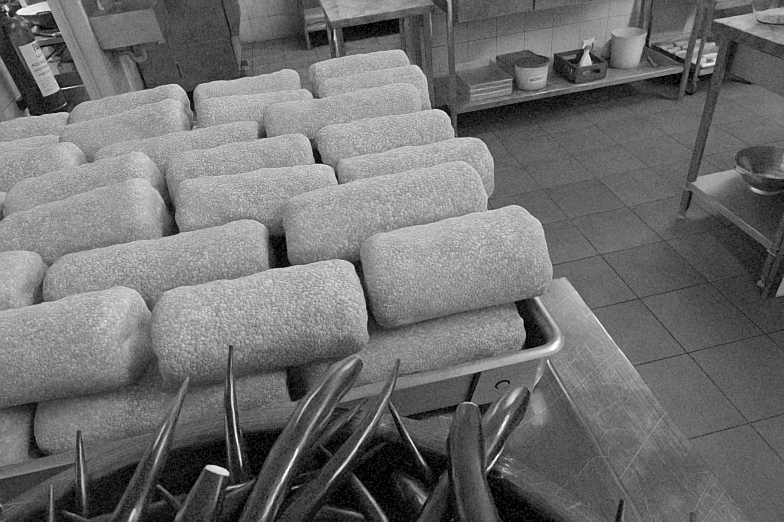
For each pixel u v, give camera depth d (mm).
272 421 158
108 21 3342
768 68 1916
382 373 233
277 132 341
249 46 5608
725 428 1657
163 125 363
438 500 120
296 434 135
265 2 5538
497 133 3418
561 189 2823
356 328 212
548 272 229
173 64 4168
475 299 229
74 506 151
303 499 125
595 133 3282
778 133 3054
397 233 232
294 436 134
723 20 2011
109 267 244
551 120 3487
